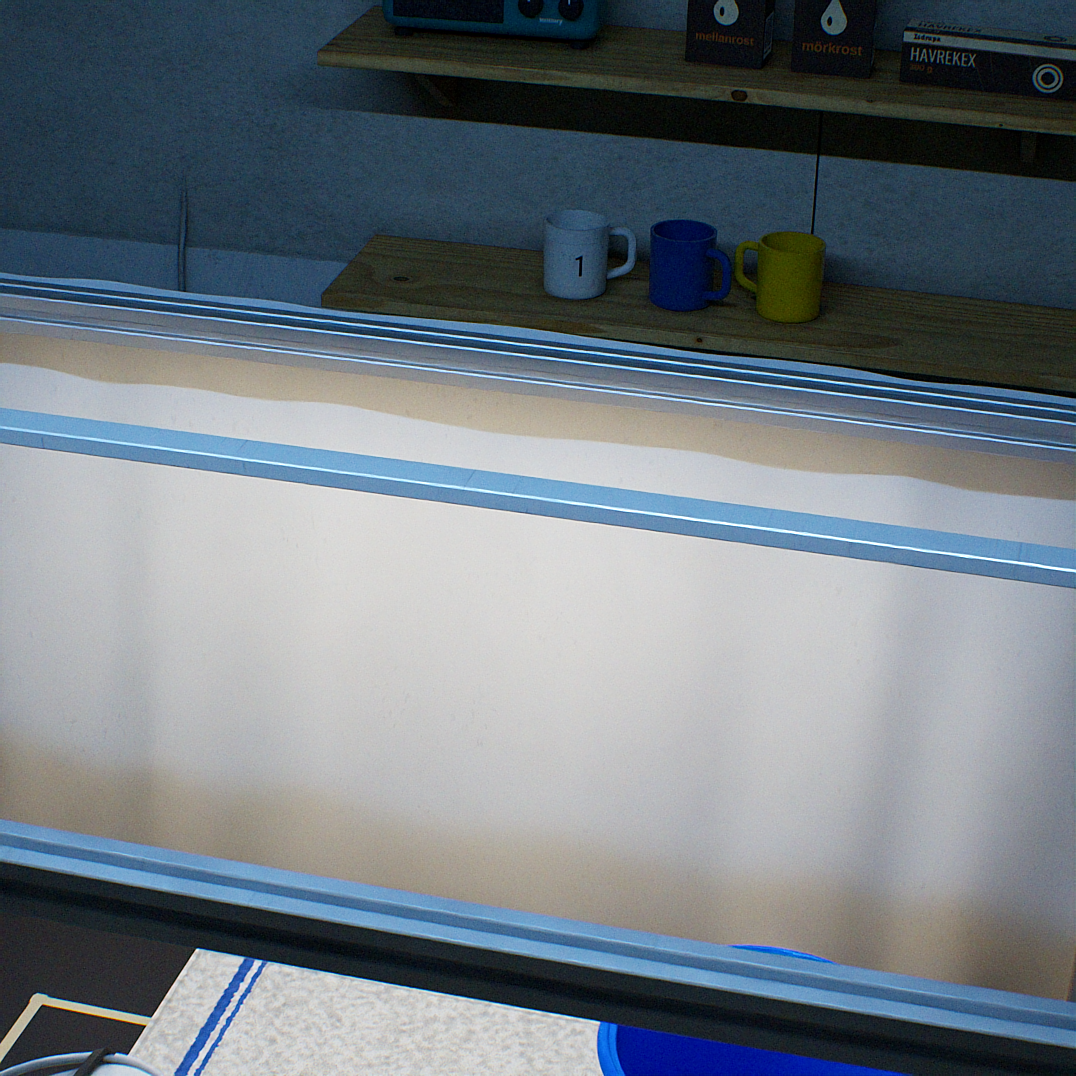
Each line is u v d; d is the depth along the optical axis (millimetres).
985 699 2168
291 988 2356
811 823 2277
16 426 1872
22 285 2197
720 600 2199
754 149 2795
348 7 2832
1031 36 2543
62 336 2181
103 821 2514
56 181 3032
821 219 2815
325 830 2423
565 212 2785
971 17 2661
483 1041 2289
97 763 2480
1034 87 2533
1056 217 2745
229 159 2961
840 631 2176
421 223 2940
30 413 1895
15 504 2339
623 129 2822
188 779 2454
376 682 2337
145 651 2389
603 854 2359
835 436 2094
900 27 2686
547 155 2860
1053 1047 1237
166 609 2356
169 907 1347
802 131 2771
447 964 1326
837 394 2013
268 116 2922
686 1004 1296
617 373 2056
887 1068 1271
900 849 2275
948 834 2244
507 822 2378
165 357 2226
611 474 2164
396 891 1347
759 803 2295
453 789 2382
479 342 2104
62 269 3074
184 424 2254
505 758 2345
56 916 1373
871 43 2560
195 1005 2327
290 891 1351
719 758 2286
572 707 2288
